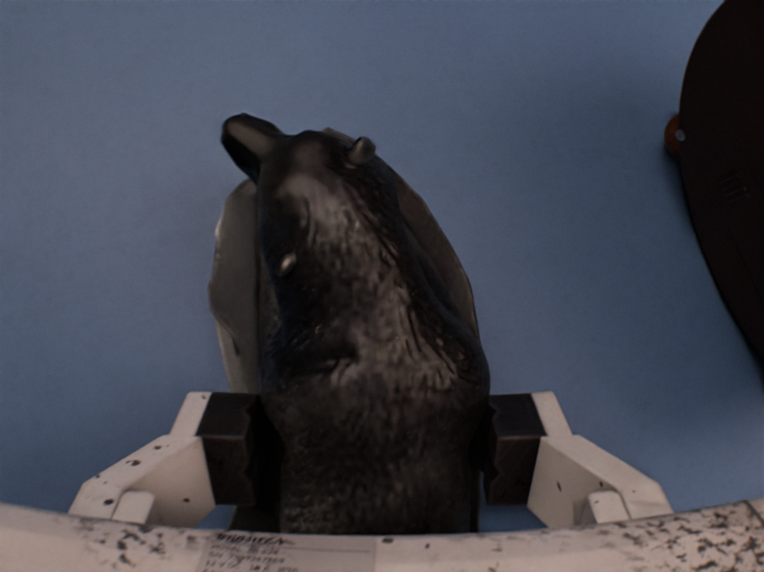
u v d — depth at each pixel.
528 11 0.166
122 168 0.150
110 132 0.151
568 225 0.157
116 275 0.147
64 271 0.146
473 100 0.160
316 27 0.160
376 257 0.101
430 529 0.104
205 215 0.150
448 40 0.162
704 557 0.066
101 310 0.145
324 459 0.103
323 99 0.157
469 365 0.108
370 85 0.158
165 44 0.156
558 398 0.151
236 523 0.132
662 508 0.086
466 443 0.110
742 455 0.152
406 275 0.104
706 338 0.156
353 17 0.161
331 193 0.101
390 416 0.100
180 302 0.147
